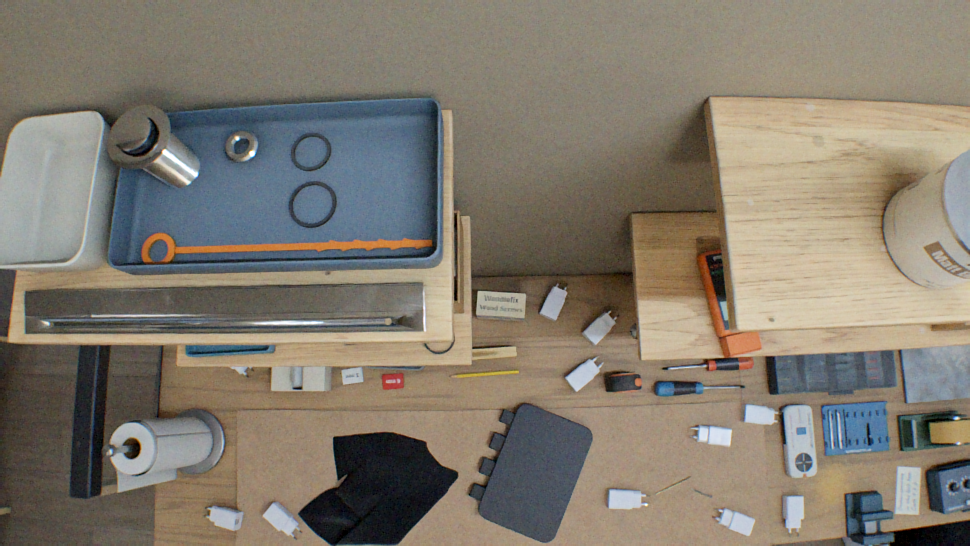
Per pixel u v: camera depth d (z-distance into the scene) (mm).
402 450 1183
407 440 1188
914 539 1463
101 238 488
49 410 2051
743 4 386
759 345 773
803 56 447
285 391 1220
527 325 1243
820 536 1134
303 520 1156
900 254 461
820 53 441
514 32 423
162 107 508
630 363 1221
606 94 514
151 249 506
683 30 419
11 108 484
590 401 1206
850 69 462
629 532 1143
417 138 524
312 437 1194
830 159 497
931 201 415
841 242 480
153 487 1987
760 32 418
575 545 1140
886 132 502
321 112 514
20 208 497
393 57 451
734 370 1214
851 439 1170
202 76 463
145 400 2057
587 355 1227
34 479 1994
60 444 2023
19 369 2087
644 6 392
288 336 491
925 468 1156
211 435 1184
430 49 442
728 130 504
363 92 503
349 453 1183
